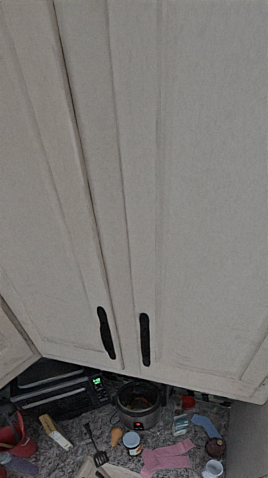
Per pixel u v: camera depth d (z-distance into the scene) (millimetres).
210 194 273
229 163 246
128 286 437
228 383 566
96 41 216
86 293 468
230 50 191
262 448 537
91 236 364
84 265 413
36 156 298
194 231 311
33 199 345
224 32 185
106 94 242
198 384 611
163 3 185
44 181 320
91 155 289
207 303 398
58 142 278
